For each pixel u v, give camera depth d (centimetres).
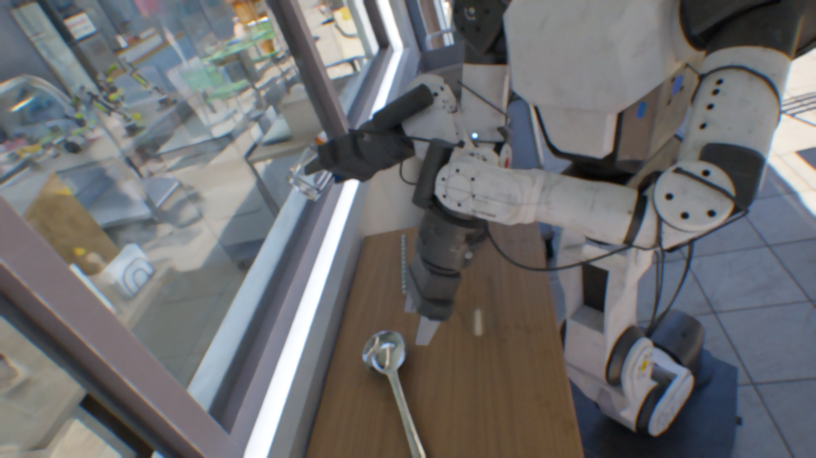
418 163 202.8
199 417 69.1
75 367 56.9
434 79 73.9
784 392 149.8
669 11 63.8
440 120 71.6
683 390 129.1
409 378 82.8
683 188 52.8
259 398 83.3
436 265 69.1
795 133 244.3
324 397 85.2
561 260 102.2
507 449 67.9
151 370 62.6
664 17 63.3
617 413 125.1
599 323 103.6
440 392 78.7
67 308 53.4
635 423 126.6
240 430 77.1
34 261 50.9
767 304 175.0
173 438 66.3
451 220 64.4
